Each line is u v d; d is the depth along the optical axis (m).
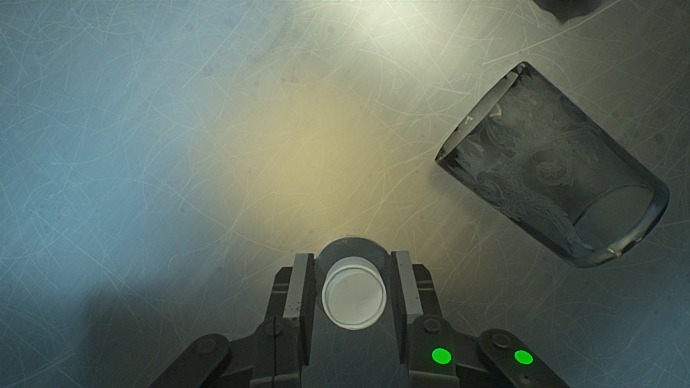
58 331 0.266
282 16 0.275
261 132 0.271
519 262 0.266
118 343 0.265
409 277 0.144
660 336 0.263
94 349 0.265
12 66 0.275
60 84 0.274
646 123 0.270
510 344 0.113
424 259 0.267
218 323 0.266
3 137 0.272
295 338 0.119
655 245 0.266
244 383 0.119
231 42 0.275
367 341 0.264
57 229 0.269
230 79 0.273
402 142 0.270
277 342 0.118
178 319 0.266
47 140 0.272
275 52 0.274
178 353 0.265
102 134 0.272
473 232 0.267
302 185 0.270
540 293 0.265
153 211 0.269
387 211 0.268
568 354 0.263
